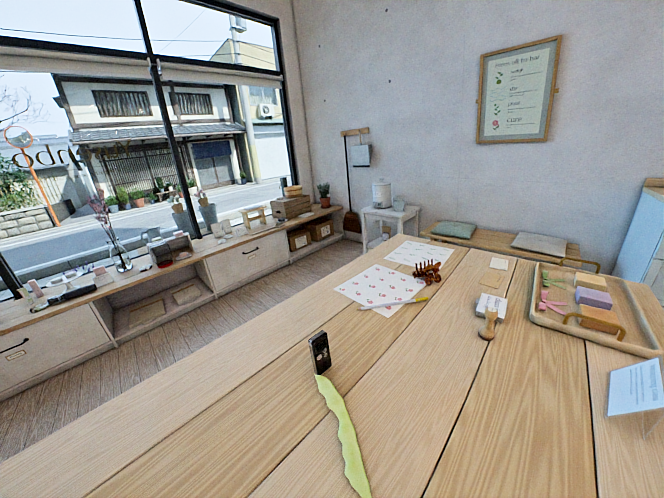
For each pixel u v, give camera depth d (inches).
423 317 21.97
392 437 12.51
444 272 29.24
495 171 67.31
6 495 10.28
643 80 40.92
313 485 10.69
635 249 44.28
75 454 12.18
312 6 89.97
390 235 96.47
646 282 38.44
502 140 62.60
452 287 25.98
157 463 11.81
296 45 103.03
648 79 40.40
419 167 84.33
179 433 13.38
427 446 11.84
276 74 101.74
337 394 15.11
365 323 22.14
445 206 82.42
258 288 85.68
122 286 58.23
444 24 62.22
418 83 73.73
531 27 49.99
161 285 82.73
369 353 18.68
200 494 10.49
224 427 13.70
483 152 67.86
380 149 93.03
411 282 27.92
